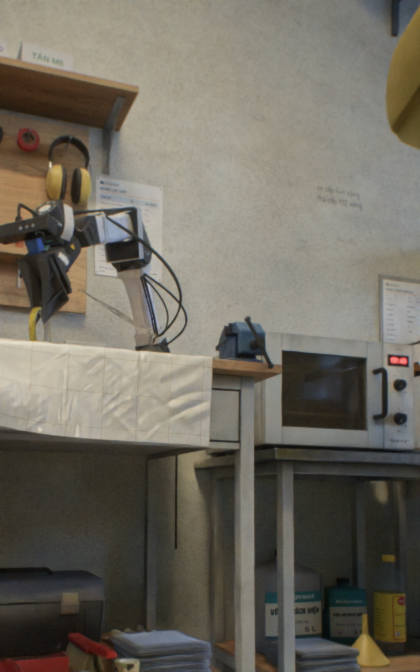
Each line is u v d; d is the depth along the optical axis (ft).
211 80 6.824
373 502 7.106
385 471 5.355
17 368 3.636
